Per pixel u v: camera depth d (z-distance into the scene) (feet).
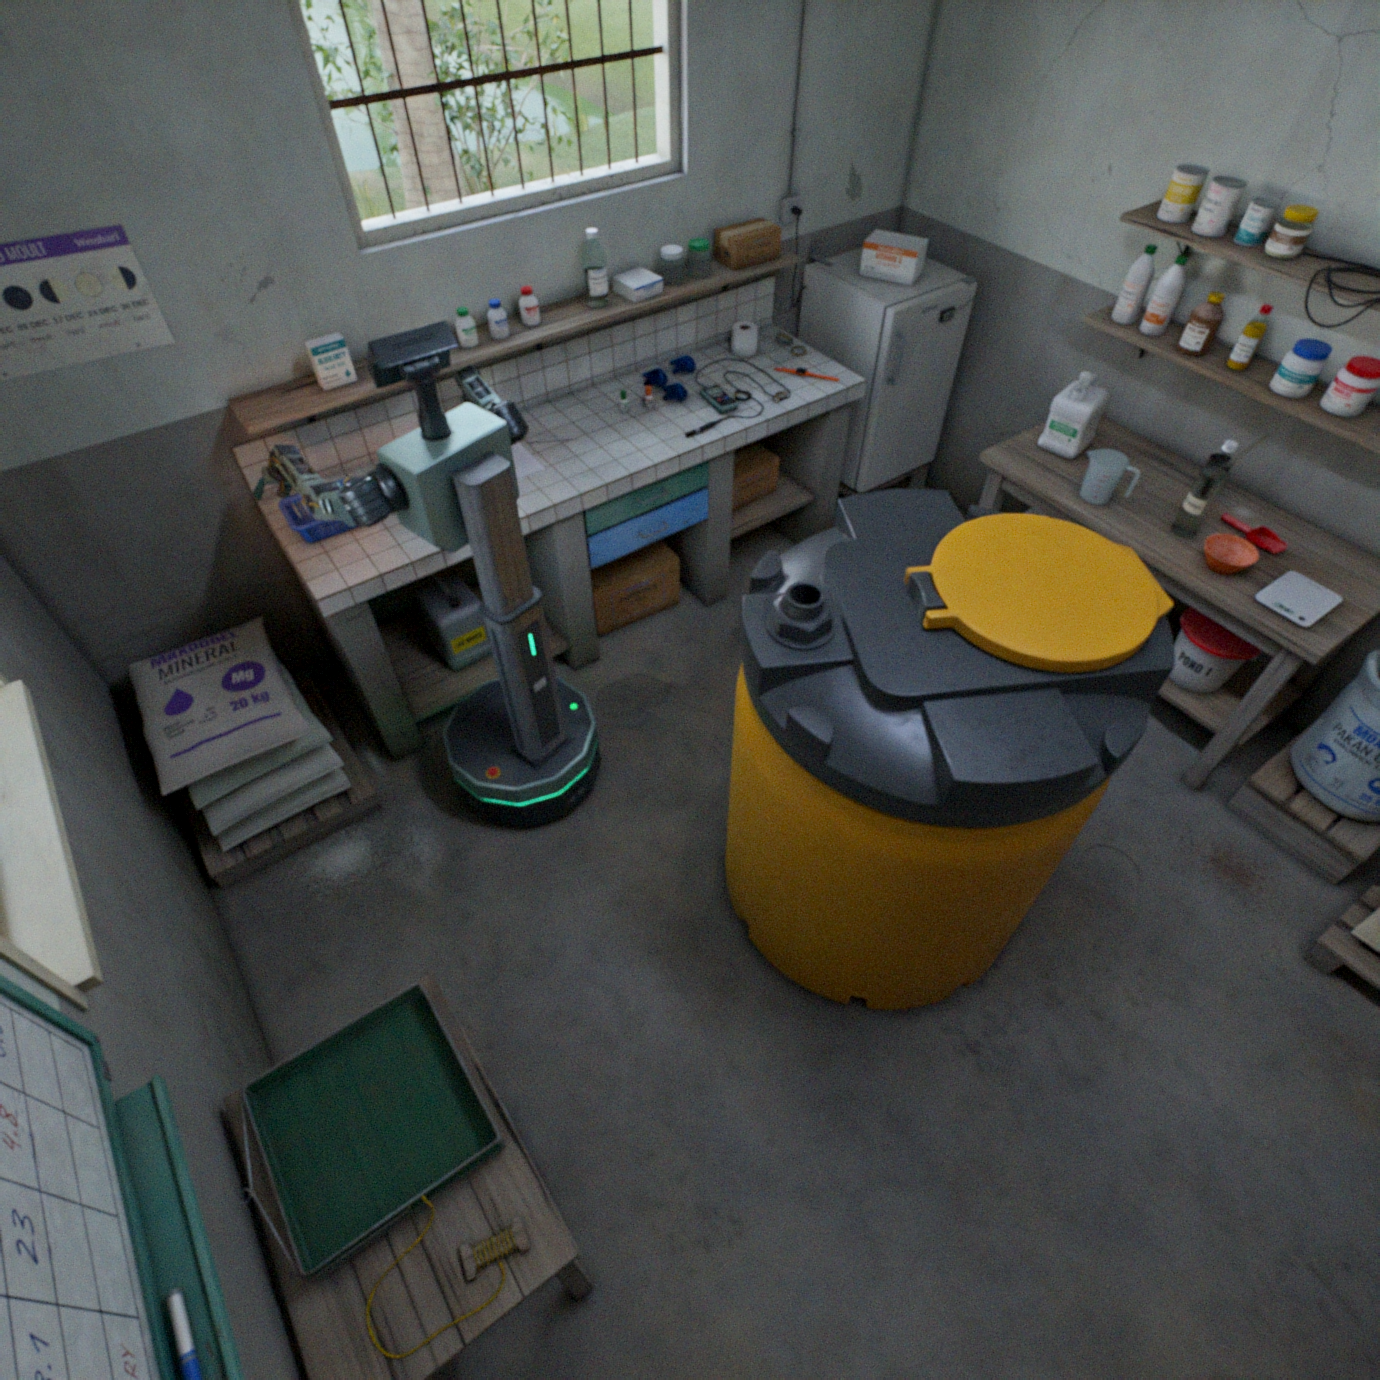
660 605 11.847
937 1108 7.594
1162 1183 7.191
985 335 11.695
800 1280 6.741
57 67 6.232
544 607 11.031
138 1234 3.804
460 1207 5.335
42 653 7.513
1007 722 5.592
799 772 6.216
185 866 8.514
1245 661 10.242
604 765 10.168
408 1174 5.448
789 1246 6.894
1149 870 9.195
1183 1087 7.704
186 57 6.592
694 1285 6.721
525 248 9.087
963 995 8.285
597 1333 6.520
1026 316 11.043
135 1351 3.396
